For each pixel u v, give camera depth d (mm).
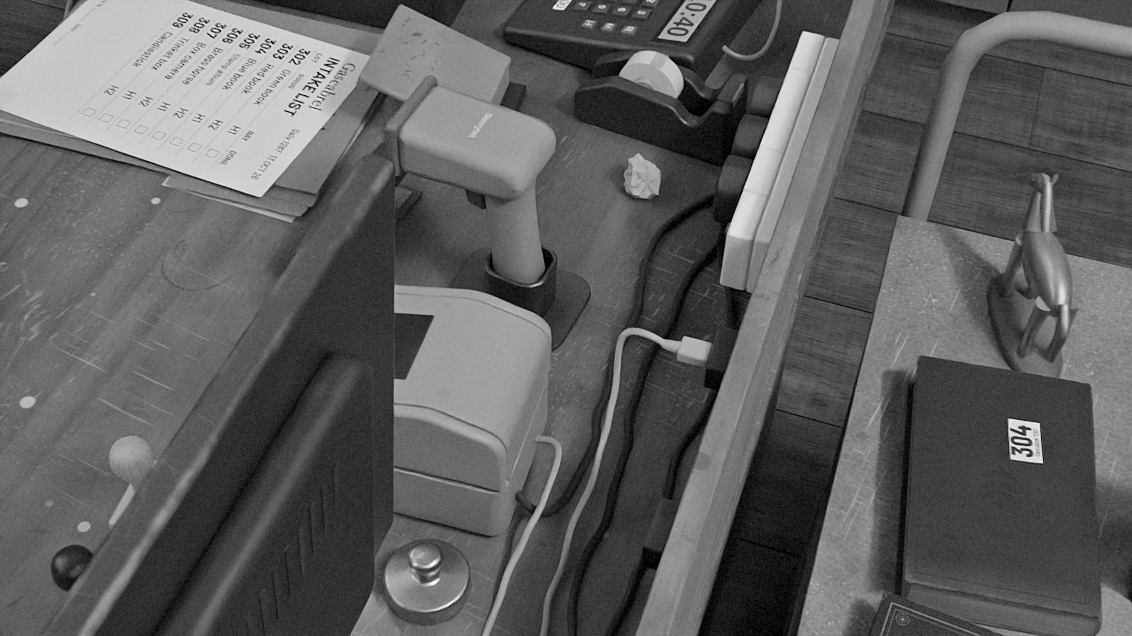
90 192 1276
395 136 1078
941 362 1227
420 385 981
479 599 1020
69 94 1345
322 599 739
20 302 1190
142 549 555
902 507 1175
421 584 1004
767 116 1204
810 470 2013
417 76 1291
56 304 1190
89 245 1234
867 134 2477
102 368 1147
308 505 662
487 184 1069
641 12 1387
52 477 1078
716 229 1267
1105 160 2450
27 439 1100
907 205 1398
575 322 1188
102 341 1165
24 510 1059
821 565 1140
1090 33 1208
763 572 1904
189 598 598
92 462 1088
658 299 1211
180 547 588
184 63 1379
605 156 1325
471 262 1226
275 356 623
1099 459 1215
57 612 534
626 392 1145
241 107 1340
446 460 990
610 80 1312
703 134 1300
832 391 2107
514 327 1026
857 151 2448
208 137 1312
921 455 1163
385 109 1359
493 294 1172
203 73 1370
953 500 1135
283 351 630
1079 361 1285
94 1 1437
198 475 581
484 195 1116
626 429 1114
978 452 1166
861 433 1226
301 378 666
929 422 1185
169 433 1107
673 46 1345
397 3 1406
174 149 1300
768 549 1927
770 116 1204
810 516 1963
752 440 1118
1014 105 2538
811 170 1083
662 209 1282
